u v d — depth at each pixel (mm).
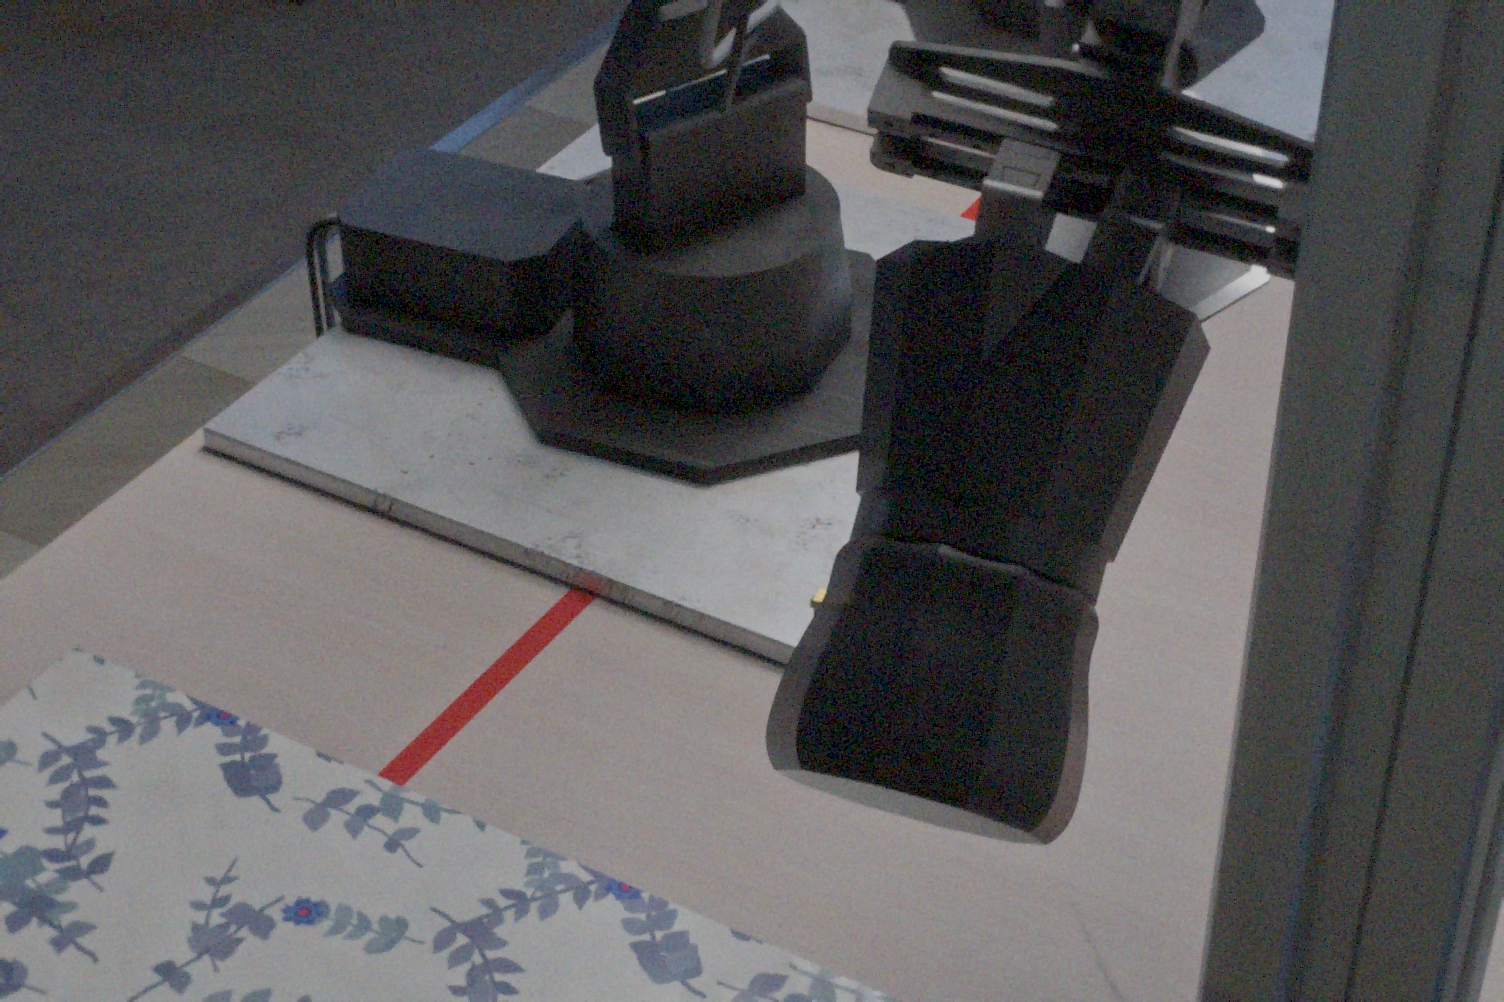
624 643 1133
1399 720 399
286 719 1096
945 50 845
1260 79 1511
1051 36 881
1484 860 421
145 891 1016
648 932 996
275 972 981
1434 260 363
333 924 1001
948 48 845
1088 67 828
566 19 3265
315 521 1204
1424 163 348
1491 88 345
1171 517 1201
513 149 3006
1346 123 349
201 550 1188
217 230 2868
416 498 1197
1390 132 346
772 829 1041
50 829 1044
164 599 1160
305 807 1052
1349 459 377
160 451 2539
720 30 1182
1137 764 1069
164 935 997
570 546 1168
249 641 1136
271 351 2677
